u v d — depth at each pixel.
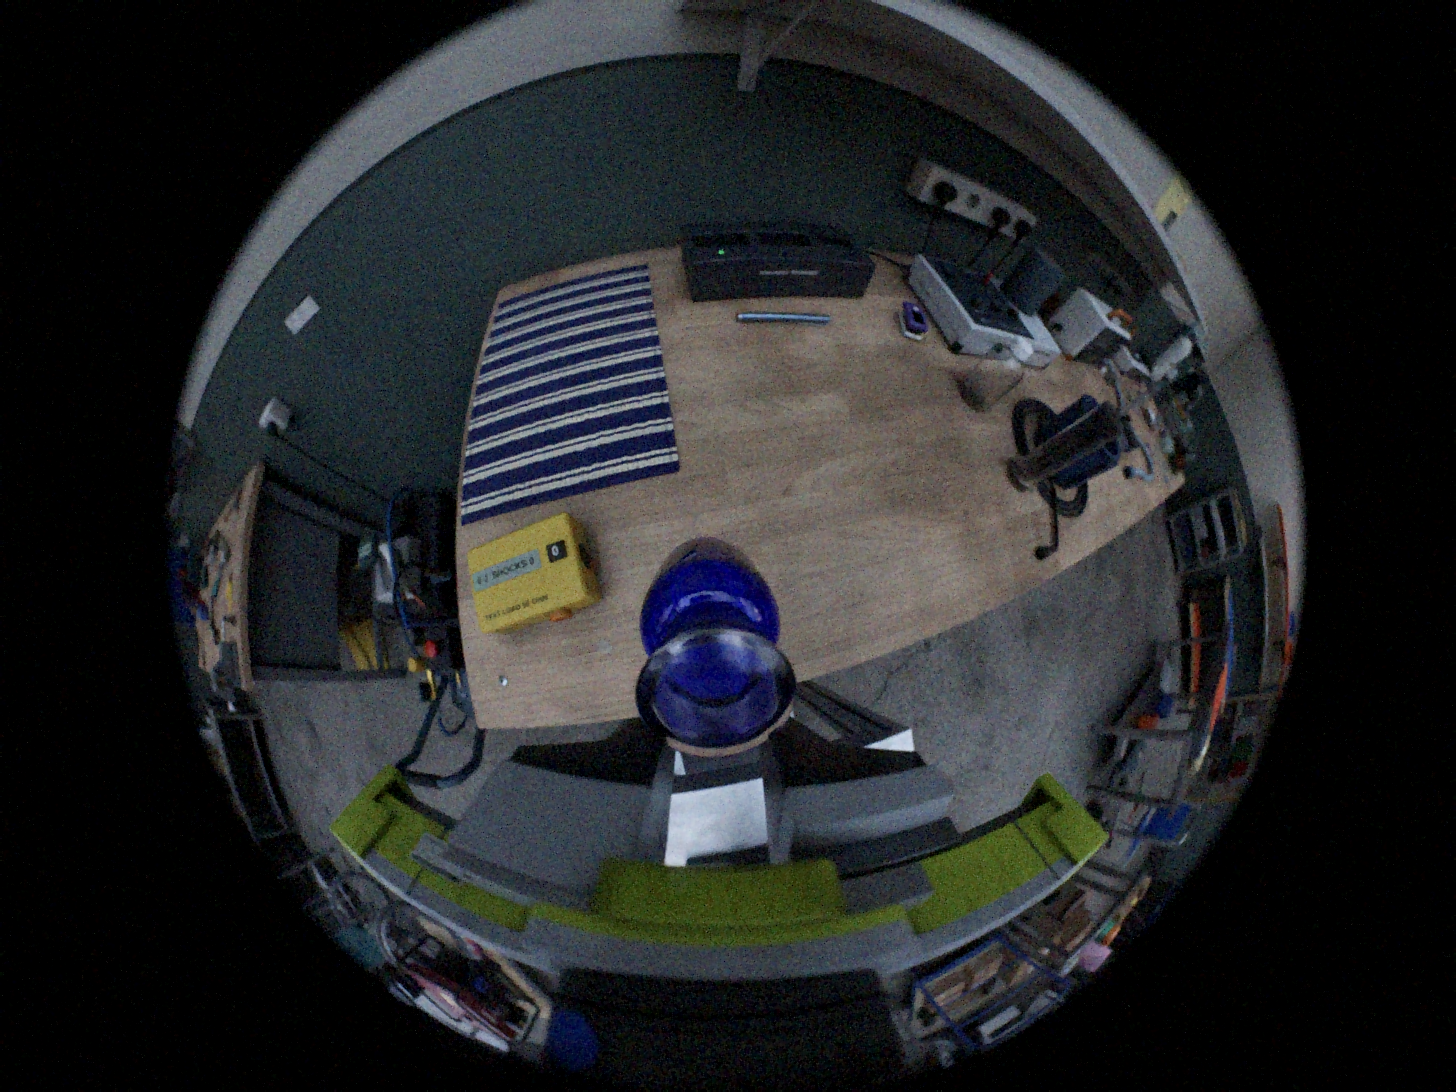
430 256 0.298
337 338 0.294
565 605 0.273
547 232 0.373
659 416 0.375
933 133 0.240
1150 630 1.300
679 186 0.363
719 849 0.275
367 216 0.143
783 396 0.397
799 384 0.404
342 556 1.067
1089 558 1.381
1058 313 0.490
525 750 0.066
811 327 0.436
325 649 0.587
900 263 0.523
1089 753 1.059
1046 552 0.357
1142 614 1.326
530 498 0.340
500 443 0.354
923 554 0.358
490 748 0.966
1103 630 1.270
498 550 0.276
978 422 0.420
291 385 0.270
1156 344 0.662
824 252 0.390
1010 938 0.527
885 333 0.448
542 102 0.146
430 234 0.261
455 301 0.412
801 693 0.667
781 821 0.063
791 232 0.403
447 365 0.540
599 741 0.079
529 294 0.428
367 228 0.163
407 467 0.785
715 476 0.363
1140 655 1.241
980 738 1.101
